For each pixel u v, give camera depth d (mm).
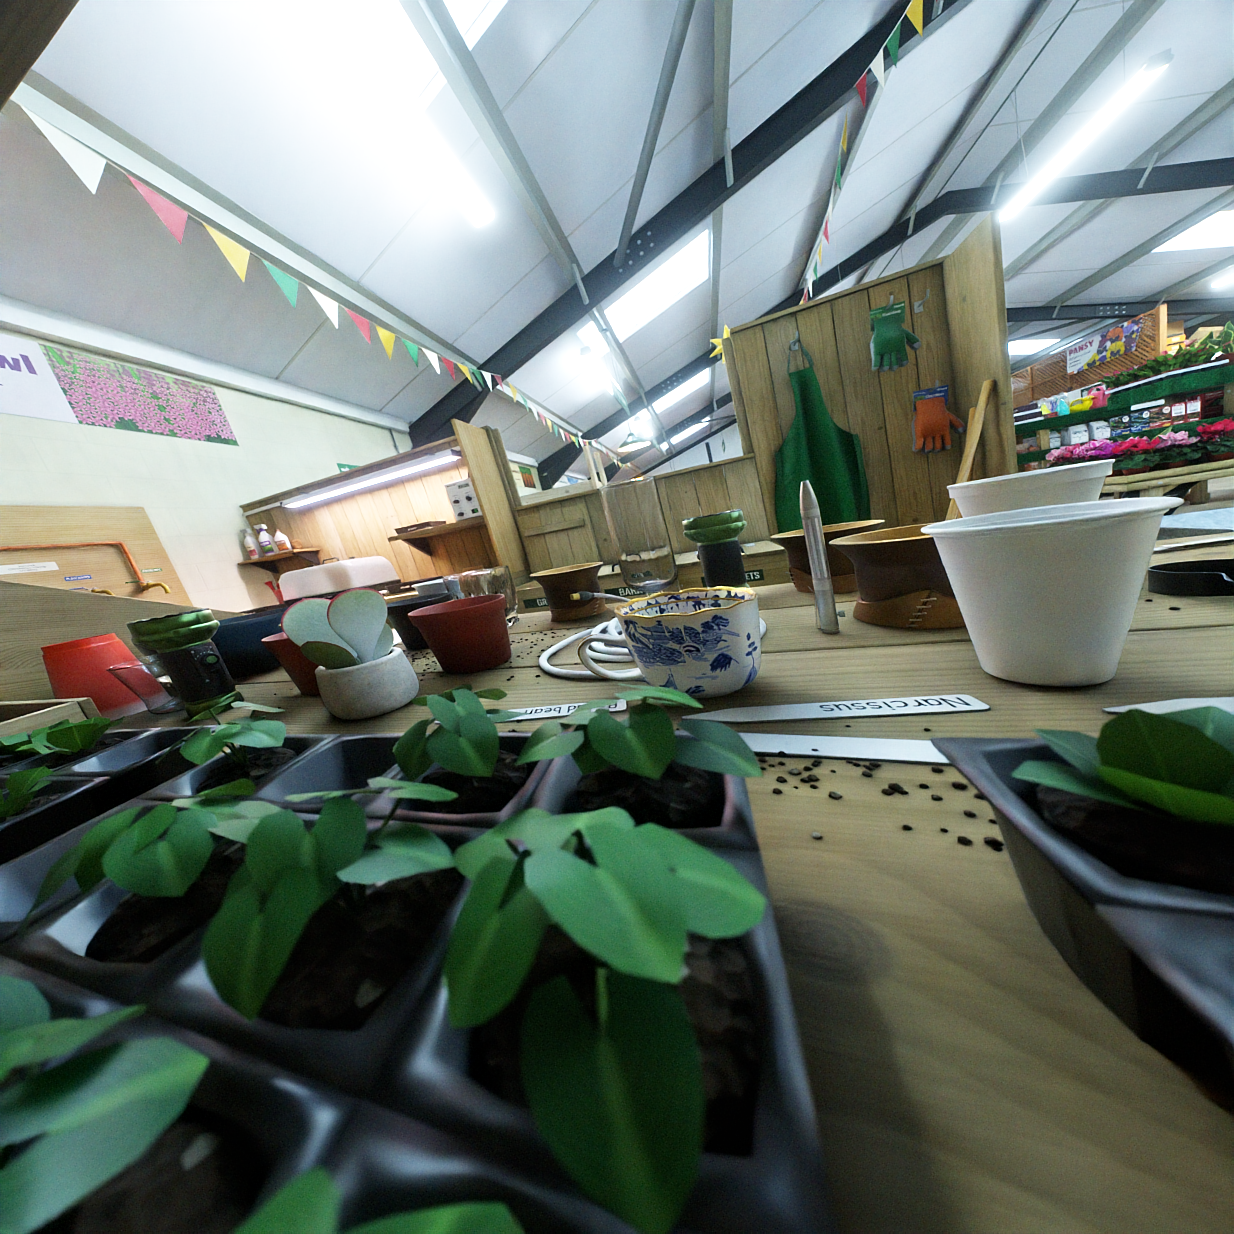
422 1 1776
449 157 2271
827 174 4228
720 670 221
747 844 82
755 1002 56
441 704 120
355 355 3589
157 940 90
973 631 202
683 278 4937
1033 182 4239
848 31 2870
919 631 282
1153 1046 72
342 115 2056
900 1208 61
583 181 3019
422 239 2867
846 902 107
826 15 2696
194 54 1670
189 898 100
